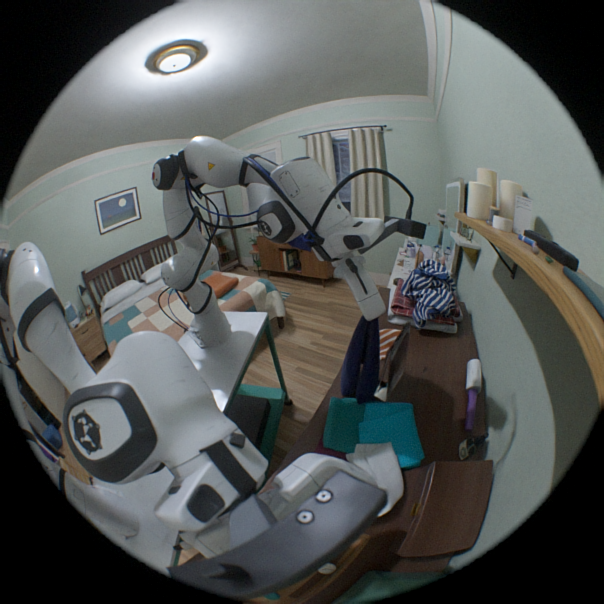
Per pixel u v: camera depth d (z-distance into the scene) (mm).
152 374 122
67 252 1129
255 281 1826
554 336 150
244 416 924
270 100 1661
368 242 263
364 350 494
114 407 79
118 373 107
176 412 114
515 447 136
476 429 286
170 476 258
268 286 1823
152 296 1773
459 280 1009
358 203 2383
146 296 1791
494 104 212
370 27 342
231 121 2096
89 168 1059
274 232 343
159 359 135
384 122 1728
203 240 619
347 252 319
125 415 81
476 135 489
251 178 420
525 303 289
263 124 2412
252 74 1008
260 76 1072
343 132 2024
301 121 2180
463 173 852
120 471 50
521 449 113
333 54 769
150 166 1944
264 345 1908
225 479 91
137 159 1703
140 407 98
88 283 1481
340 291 2758
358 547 114
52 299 90
